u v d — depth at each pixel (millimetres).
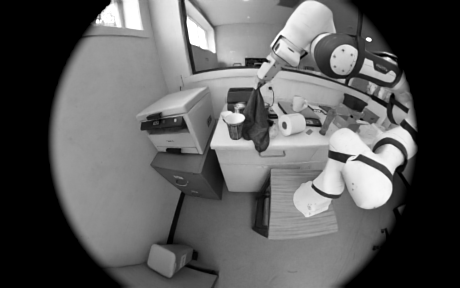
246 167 622
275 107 735
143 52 385
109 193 251
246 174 691
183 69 641
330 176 210
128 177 403
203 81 734
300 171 493
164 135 539
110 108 285
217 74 680
